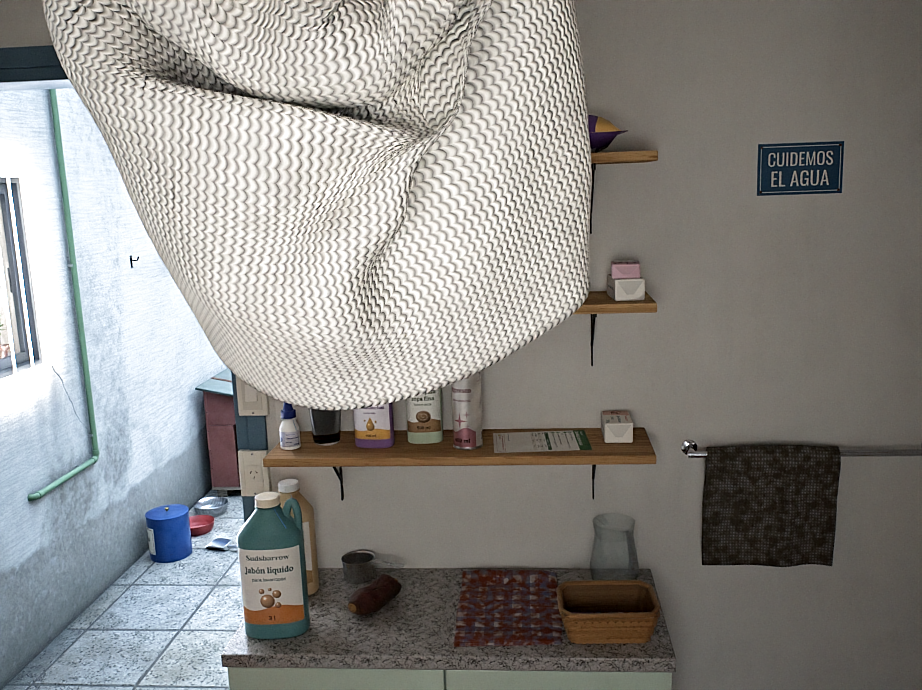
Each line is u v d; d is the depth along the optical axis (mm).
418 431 1925
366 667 1729
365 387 520
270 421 2071
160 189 441
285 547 1765
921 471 1971
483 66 458
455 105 422
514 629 1794
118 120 428
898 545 2008
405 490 2077
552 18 462
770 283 1919
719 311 1939
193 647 3414
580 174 506
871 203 1870
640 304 1741
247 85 413
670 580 2067
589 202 523
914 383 1935
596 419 2008
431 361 508
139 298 4326
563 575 2043
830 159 1858
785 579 2044
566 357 1986
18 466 3304
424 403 1912
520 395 2011
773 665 2087
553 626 1801
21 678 3238
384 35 398
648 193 1903
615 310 1747
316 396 522
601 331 1968
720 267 1921
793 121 1851
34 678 3234
